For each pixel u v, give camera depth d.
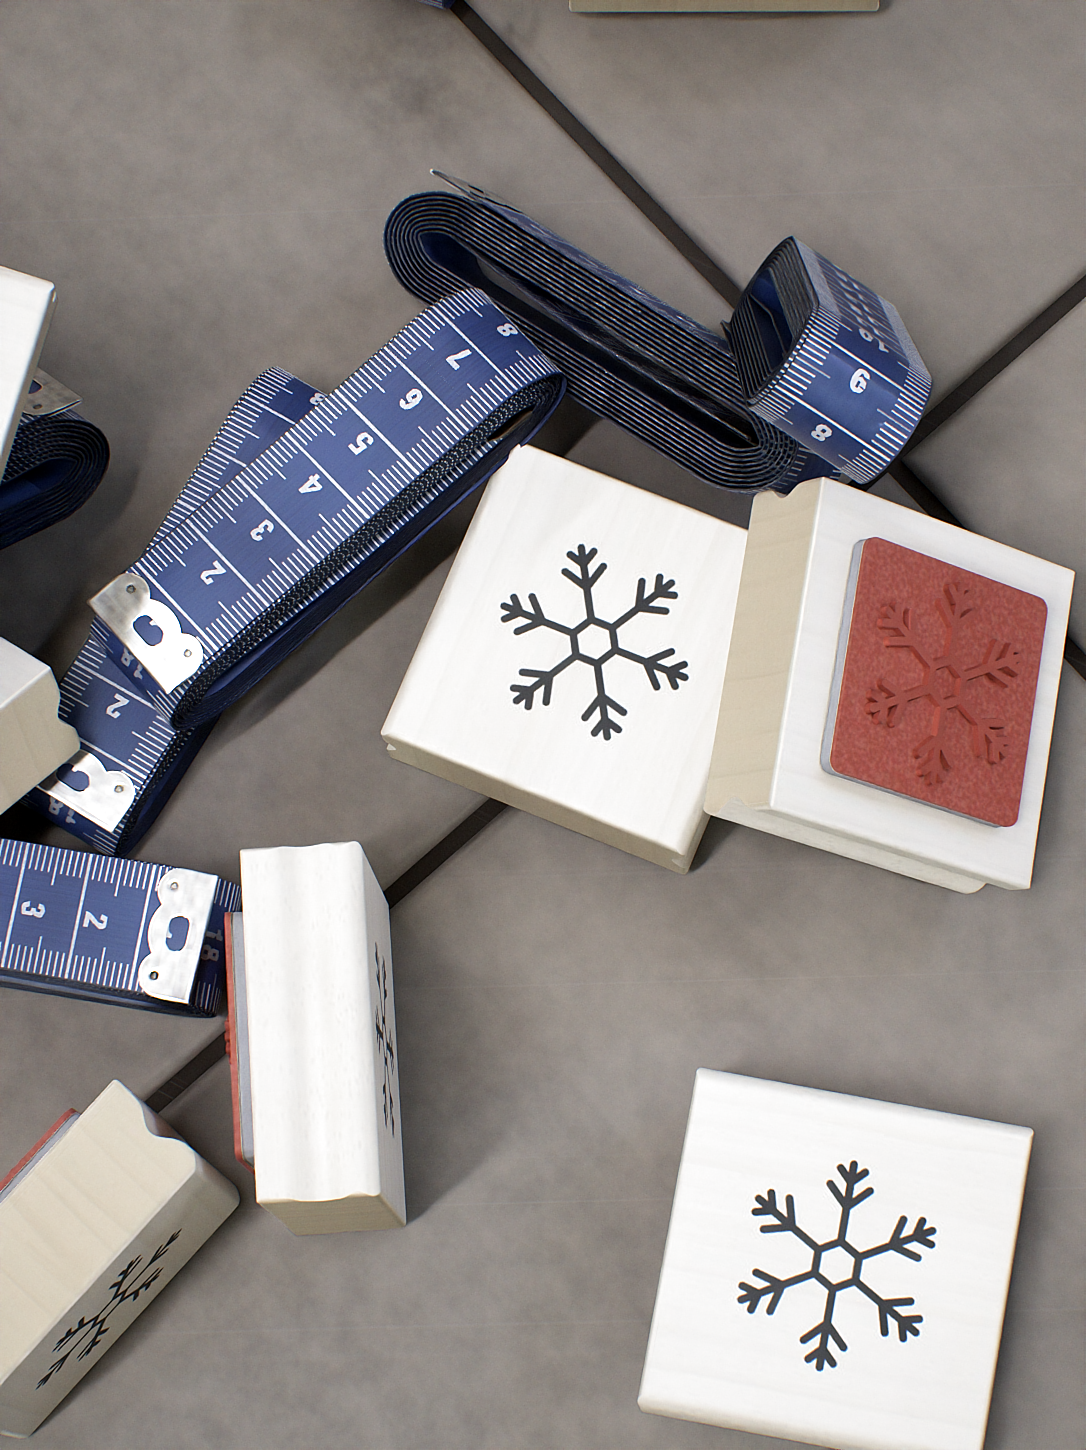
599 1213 0.574
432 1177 0.576
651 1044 0.579
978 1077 0.576
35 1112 0.580
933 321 0.603
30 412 0.572
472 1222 0.574
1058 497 0.595
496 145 0.613
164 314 0.608
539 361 0.566
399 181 0.612
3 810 0.561
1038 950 0.580
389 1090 0.557
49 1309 0.523
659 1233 0.573
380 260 0.609
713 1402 0.545
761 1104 0.554
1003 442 0.598
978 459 0.597
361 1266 0.573
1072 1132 0.574
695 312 0.605
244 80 0.617
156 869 0.569
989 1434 0.564
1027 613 0.567
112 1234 0.524
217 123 0.615
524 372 0.563
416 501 0.567
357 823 0.588
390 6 0.619
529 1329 0.570
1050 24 0.613
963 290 0.604
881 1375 0.545
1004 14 0.614
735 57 0.614
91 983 0.565
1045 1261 0.569
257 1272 0.573
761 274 0.591
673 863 0.573
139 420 0.604
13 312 0.536
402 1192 0.568
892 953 0.581
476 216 0.583
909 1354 0.545
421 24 0.618
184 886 0.568
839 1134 0.553
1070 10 0.614
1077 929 0.581
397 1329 0.571
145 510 0.601
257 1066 0.529
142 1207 0.525
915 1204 0.550
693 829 0.565
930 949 0.581
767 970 0.581
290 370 0.605
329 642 0.595
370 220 0.610
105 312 0.609
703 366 0.569
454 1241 0.573
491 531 0.575
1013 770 0.563
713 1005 0.580
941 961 0.580
